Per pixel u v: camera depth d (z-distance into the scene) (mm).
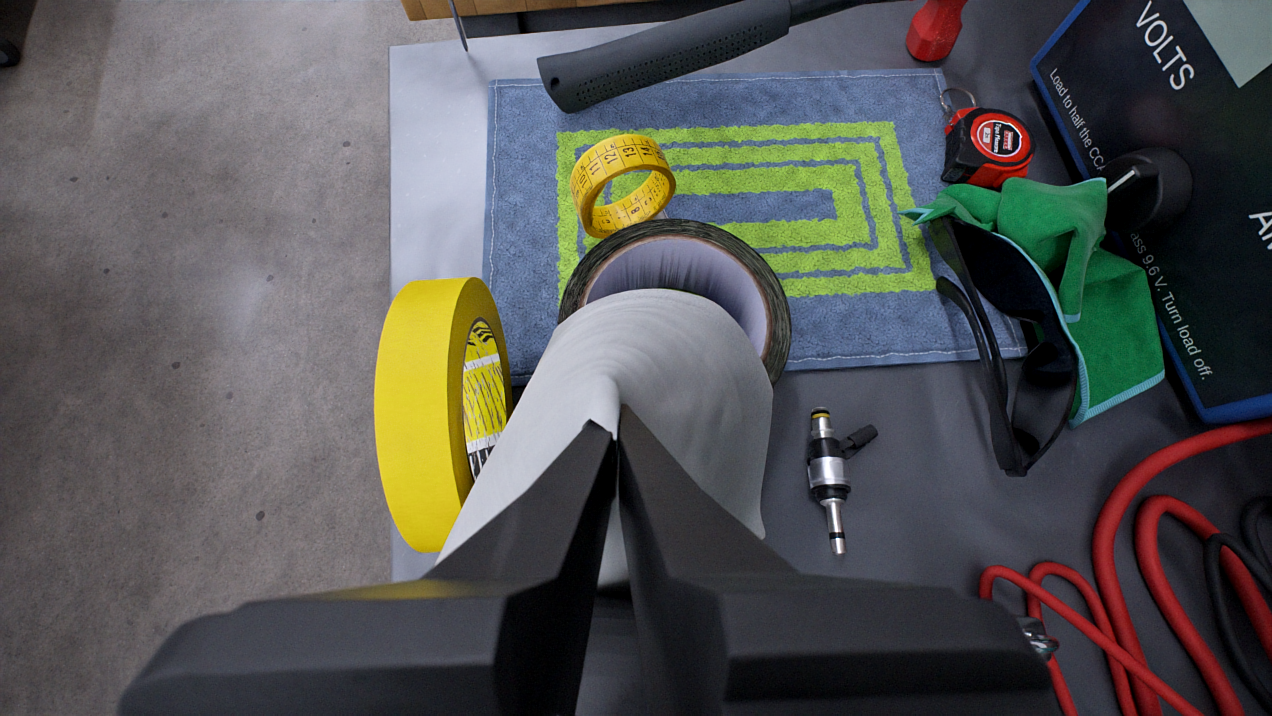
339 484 1149
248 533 1111
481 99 378
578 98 351
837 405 316
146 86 1463
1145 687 267
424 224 345
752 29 339
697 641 58
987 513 300
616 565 150
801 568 287
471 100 378
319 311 1274
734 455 215
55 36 1506
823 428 299
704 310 227
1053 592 288
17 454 1144
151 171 1378
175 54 1502
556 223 344
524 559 72
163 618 1056
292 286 1291
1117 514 292
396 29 1562
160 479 1139
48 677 1017
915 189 363
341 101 1472
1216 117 282
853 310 332
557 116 371
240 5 1569
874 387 321
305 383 1217
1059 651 278
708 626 54
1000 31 419
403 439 191
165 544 1098
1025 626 233
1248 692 276
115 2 1554
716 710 50
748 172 362
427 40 1553
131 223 1329
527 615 56
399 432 191
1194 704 273
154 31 1525
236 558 1095
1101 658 278
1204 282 298
